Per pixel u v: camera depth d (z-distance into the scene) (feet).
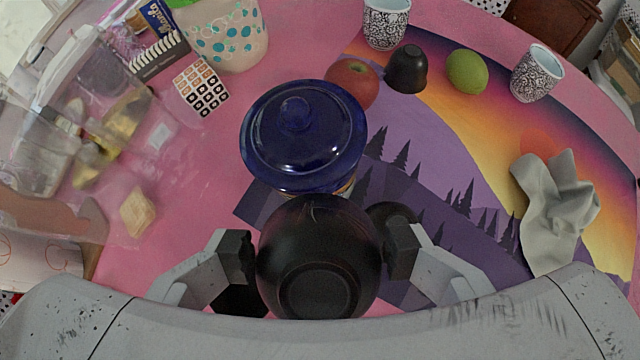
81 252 0.827
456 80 0.867
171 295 0.175
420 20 1.166
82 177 1.033
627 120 0.726
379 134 0.918
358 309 0.244
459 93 0.952
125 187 0.975
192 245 0.842
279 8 1.322
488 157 0.835
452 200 0.797
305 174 0.476
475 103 0.929
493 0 1.645
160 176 0.968
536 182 0.689
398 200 0.821
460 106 0.929
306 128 0.480
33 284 0.456
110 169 1.032
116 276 0.816
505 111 0.901
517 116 0.885
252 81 1.093
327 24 1.201
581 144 0.786
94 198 0.982
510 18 2.662
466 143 0.868
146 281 0.801
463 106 0.927
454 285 0.180
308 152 0.469
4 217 0.827
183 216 0.888
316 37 1.165
